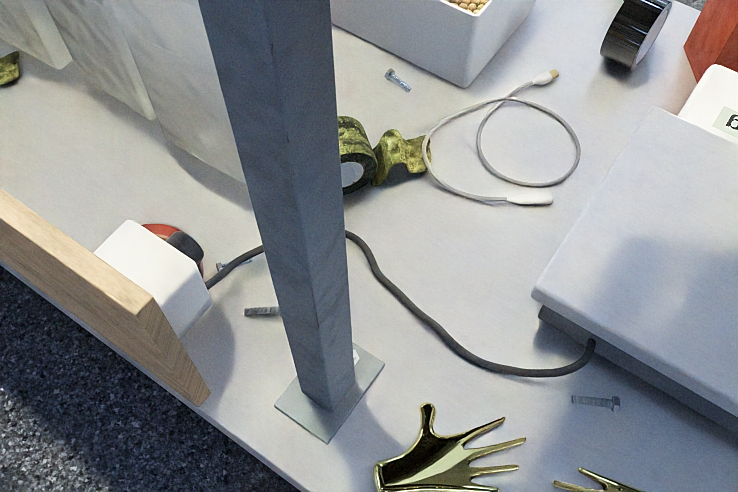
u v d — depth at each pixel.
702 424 0.631
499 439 0.625
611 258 0.620
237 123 0.318
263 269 0.714
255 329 0.681
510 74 0.845
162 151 0.791
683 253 0.622
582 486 0.605
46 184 0.769
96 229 0.740
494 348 0.669
